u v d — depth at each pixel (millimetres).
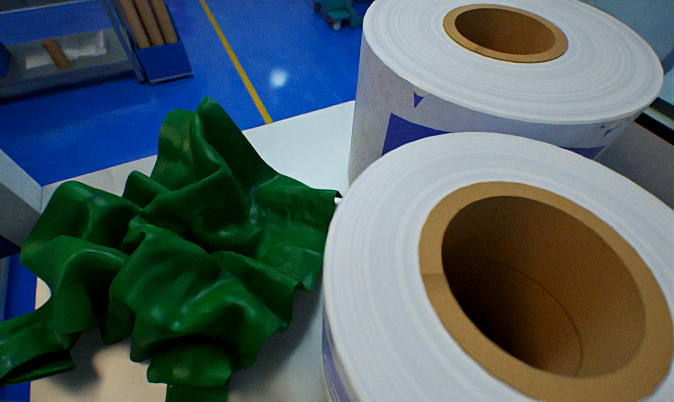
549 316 173
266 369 260
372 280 124
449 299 119
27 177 346
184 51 2623
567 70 219
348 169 376
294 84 2804
